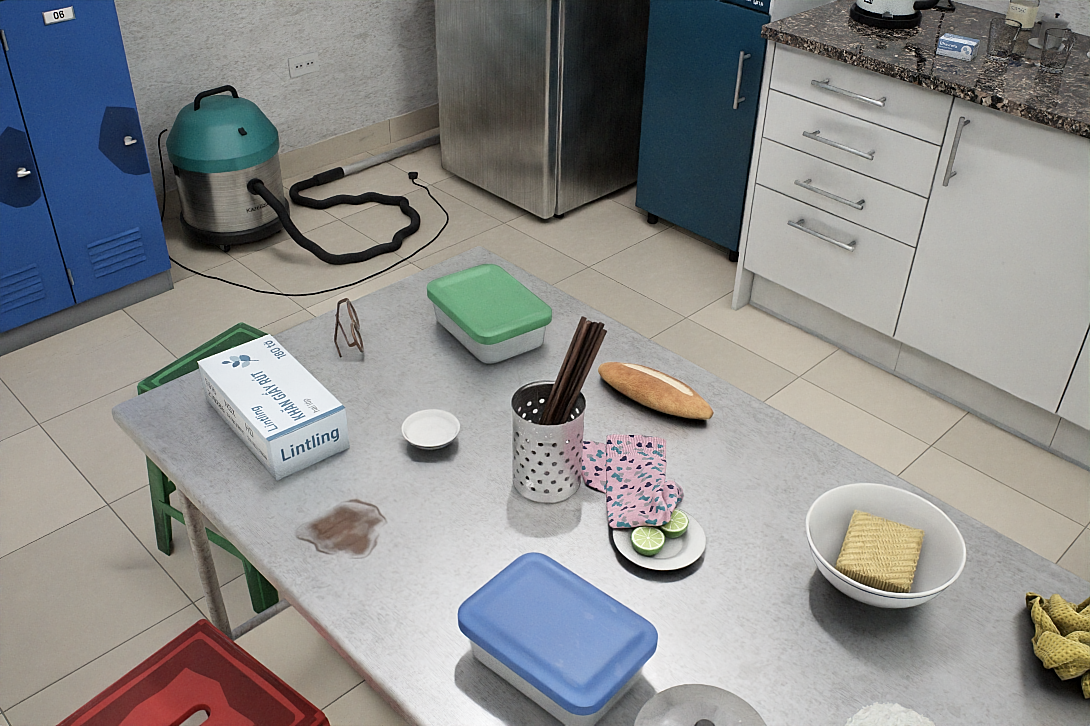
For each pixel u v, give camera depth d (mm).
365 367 1573
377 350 1610
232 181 3129
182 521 2109
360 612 1181
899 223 2533
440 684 1102
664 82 3153
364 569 1235
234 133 3081
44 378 2729
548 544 1275
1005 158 2267
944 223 2442
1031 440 2573
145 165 2847
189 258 3261
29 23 2466
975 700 1093
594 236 3420
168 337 2897
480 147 3515
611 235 3428
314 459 1385
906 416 2657
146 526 2286
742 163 3059
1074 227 2215
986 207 2347
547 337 1647
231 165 3091
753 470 1394
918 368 2741
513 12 3127
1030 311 2370
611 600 1118
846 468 1400
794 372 2809
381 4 3707
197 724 1873
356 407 1492
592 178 3502
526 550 1266
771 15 2796
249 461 1391
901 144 2442
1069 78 2287
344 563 1242
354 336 1576
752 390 2739
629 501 1315
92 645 2013
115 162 2781
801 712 1079
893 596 1115
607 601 1117
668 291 3143
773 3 2777
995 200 2324
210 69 3347
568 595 1128
